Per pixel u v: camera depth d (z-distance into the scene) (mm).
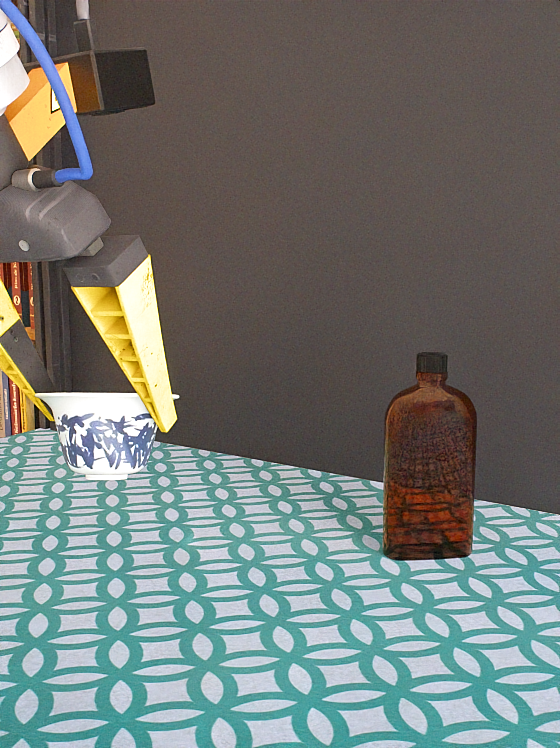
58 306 1503
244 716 671
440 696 698
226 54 1266
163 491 1197
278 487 1212
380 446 1224
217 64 1276
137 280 471
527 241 1073
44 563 959
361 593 882
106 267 452
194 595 879
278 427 1313
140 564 955
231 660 754
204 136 1307
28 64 523
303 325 1263
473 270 1115
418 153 1131
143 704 688
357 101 1167
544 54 1030
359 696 698
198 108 1306
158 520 1088
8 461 1340
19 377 574
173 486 1218
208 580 914
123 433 537
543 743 637
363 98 1161
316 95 1198
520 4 1037
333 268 1223
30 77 514
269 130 1246
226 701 692
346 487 1211
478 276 1113
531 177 1059
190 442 1409
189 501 1157
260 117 1250
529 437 1108
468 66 1080
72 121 418
